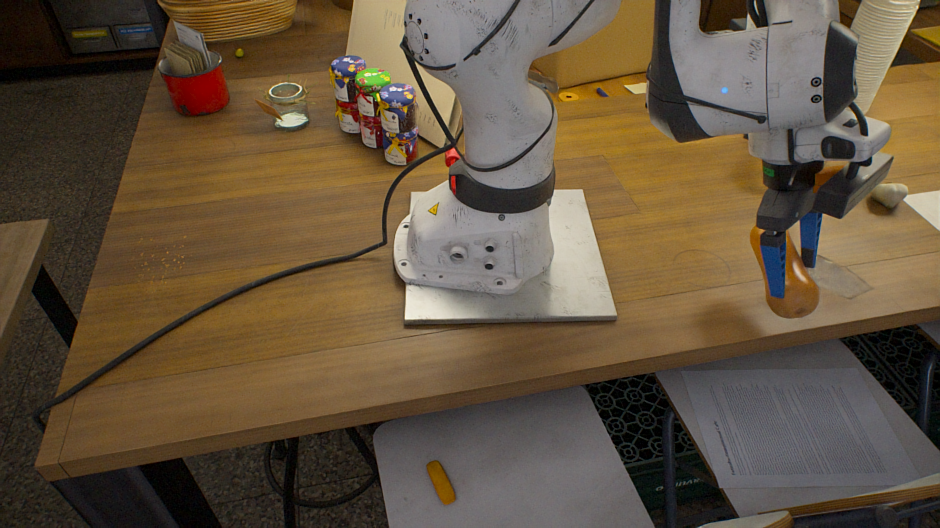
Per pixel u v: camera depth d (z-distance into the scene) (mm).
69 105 3151
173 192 999
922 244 923
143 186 1010
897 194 959
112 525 759
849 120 649
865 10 1088
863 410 1005
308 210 969
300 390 727
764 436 969
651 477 1514
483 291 828
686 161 1075
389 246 910
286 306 823
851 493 903
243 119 1163
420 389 730
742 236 933
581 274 855
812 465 934
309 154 1081
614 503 889
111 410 706
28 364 1981
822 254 905
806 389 1034
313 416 702
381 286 851
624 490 903
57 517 1626
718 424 984
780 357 1083
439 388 731
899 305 833
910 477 920
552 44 653
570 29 654
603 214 968
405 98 977
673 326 803
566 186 1020
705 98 588
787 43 553
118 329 792
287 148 1094
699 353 785
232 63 1327
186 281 855
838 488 908
